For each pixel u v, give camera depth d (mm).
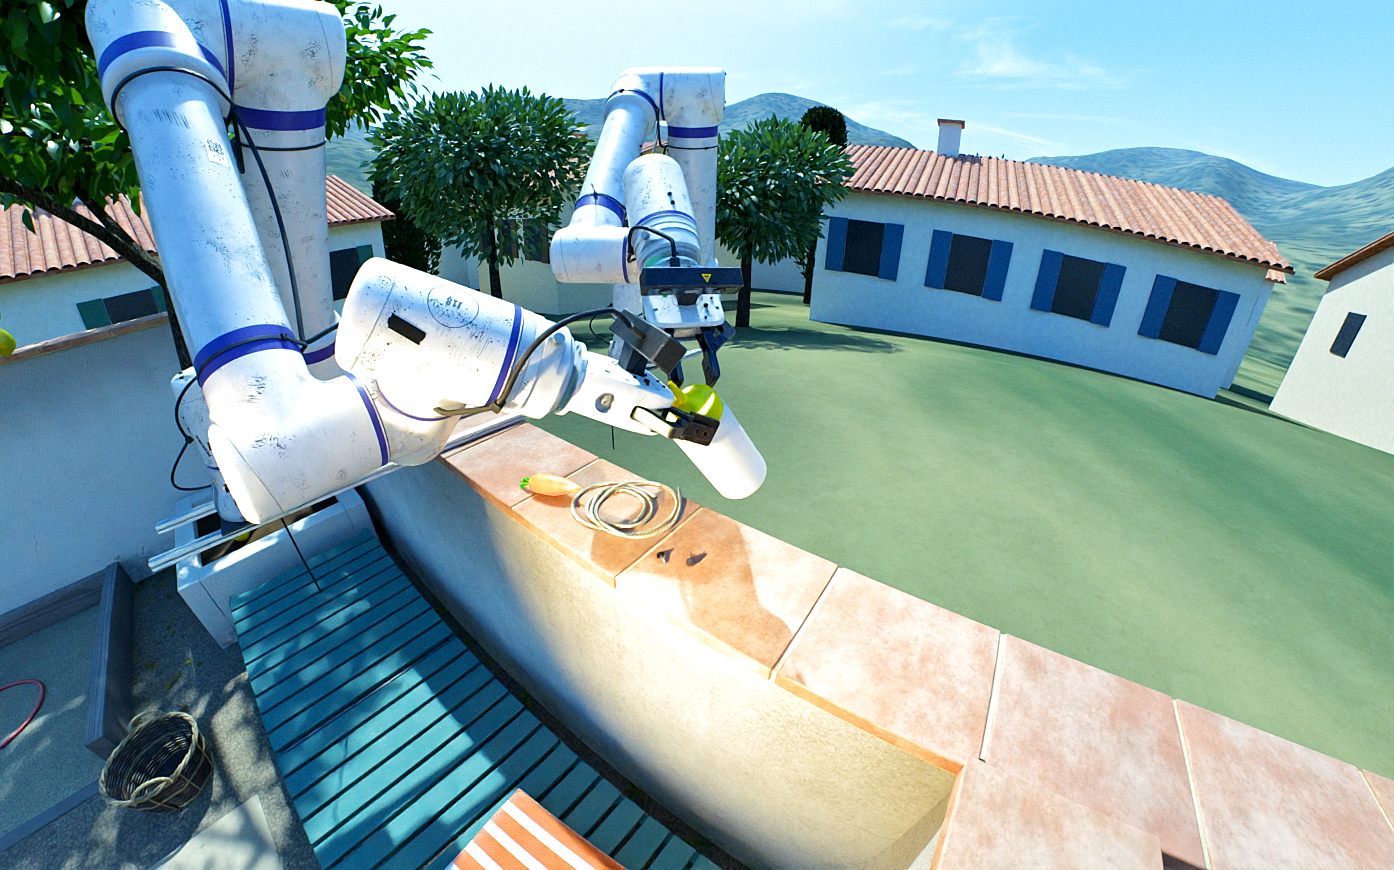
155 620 1360
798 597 643
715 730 720
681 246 586
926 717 458
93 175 981
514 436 1054
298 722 927
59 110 573
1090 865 282
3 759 738
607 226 756
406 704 1046
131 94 260
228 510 637
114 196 1049
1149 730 390
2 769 716
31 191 712
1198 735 369
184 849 737
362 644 1196
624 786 1155
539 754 979
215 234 294
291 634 1173
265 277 334
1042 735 414
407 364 320
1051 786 359
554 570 841
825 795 606
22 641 1085
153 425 1495
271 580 1358
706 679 666
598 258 731
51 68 479
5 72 535
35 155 681
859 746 516
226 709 1126
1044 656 515
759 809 759
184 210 278
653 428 431
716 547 741
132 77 253
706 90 920
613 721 1009
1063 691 462
